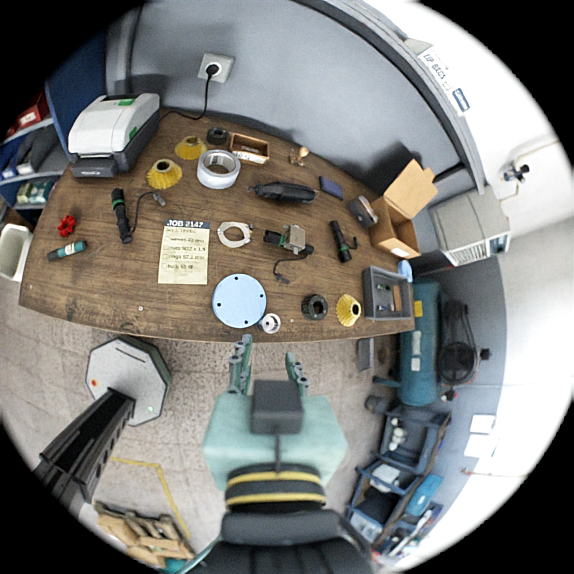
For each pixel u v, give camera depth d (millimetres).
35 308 143
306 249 466
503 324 865
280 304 432
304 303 449
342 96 369
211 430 82
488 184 473
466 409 971
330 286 517
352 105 397
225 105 415
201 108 410
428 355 1266
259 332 394
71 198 214
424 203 648
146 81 227
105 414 378
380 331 597
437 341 1266
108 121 160
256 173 476
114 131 180
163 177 329
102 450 209
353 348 1691
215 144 427
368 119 439
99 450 199
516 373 573
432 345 1271
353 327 532
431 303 1361
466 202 611
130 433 679
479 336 1108
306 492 52
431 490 581
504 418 484
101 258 258
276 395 99
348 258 530
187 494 667
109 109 147
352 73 274
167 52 152
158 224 330
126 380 626
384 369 1894
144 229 313
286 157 551
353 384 1614
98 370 555
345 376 1582
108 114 152
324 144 594
